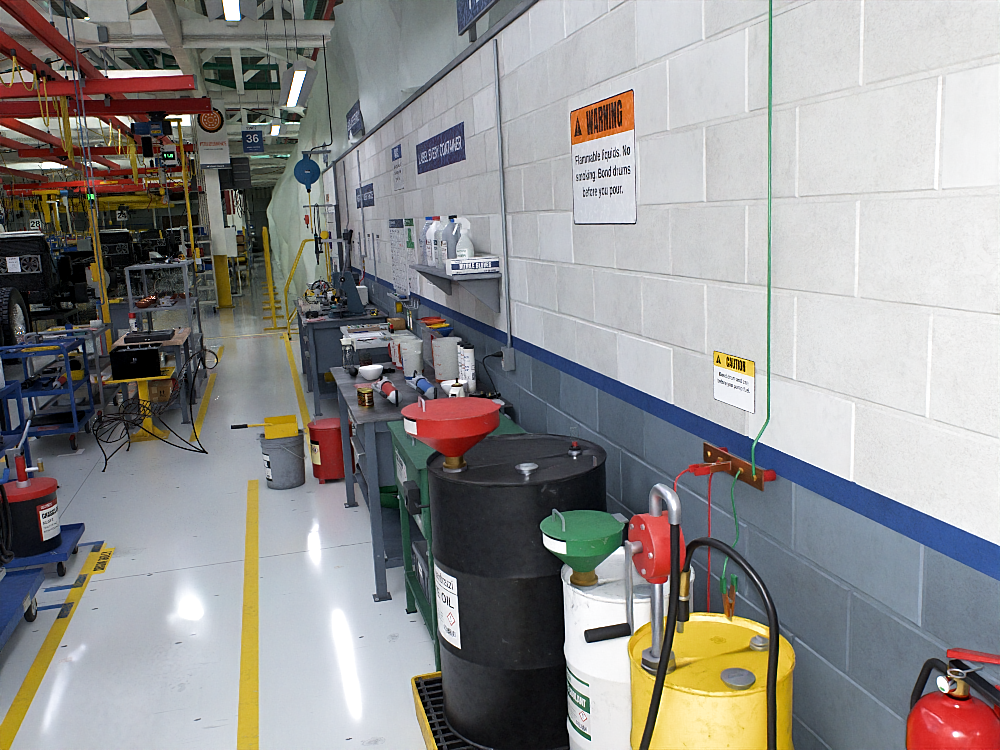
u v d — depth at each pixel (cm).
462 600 269.7
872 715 179.6
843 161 171.8
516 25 365.6
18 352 746.2
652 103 250.2
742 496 222.2
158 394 834.0
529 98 358.2
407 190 665.7
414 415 266.5
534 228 368.3
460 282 427.8
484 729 274.0
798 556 201.0
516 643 264.9
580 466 274.9
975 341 144.0
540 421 386.6
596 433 321.0
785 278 194.7
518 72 369.1
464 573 266.3
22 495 461.1
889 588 170.7
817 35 175.8
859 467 176.0
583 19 294.1
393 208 742.5
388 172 753.1
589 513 239.0
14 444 558.9
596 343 311.2
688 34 226.3
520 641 264.7
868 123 163.8
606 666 226.9
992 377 141.3
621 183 276.2
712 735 179.8
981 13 136.6
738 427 220.8
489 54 409.6
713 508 237.9
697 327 236.8
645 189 260.1
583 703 234.0
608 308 297.2
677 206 242.2
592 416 322.3
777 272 197.5
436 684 315.6
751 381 212.2
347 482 561.1
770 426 206.4
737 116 208.2
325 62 1194.4
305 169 1197.9
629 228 274.0
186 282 928.1
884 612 173.0
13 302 1162.3
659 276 257.4
